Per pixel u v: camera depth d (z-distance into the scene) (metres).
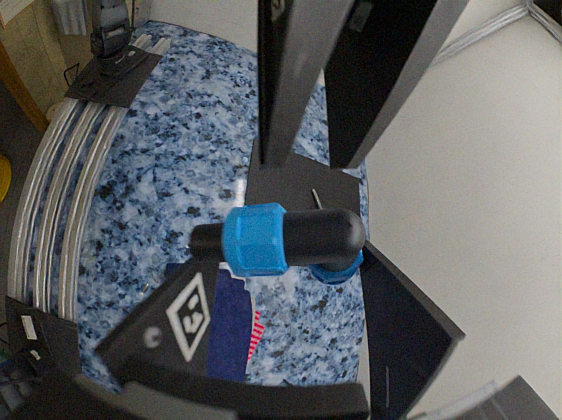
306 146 0.568
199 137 0.414
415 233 0.487
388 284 0.064
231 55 0.504
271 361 0.386
